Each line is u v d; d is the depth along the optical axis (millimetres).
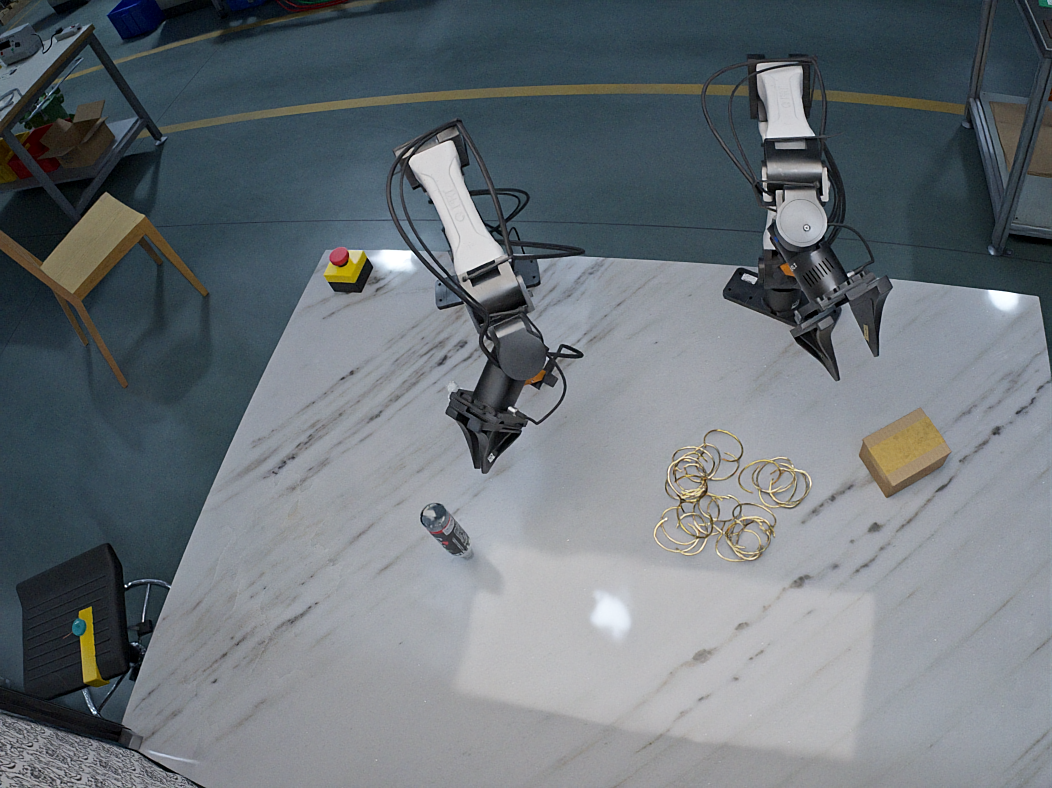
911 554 934
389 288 1448
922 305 1139
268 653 1088
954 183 2224
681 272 1296
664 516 1063
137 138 3813
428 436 1237
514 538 1101
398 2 3836
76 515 2368
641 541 1051
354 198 2888
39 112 3810
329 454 1266
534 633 1015
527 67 3117
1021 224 1893
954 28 2689
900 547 944
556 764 907
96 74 4747
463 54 3311
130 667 1723
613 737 910
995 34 2618
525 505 1127
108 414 2598
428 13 3657
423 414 1264
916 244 2130
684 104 2733
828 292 805
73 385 2755
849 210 2264
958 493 959
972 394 1032
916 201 2220
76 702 1955
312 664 1062
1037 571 862
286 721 1019
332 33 3822
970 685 814
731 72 2787
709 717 893
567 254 1007
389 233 2715
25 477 2549
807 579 959
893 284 1175
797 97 883
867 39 2746
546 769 906
